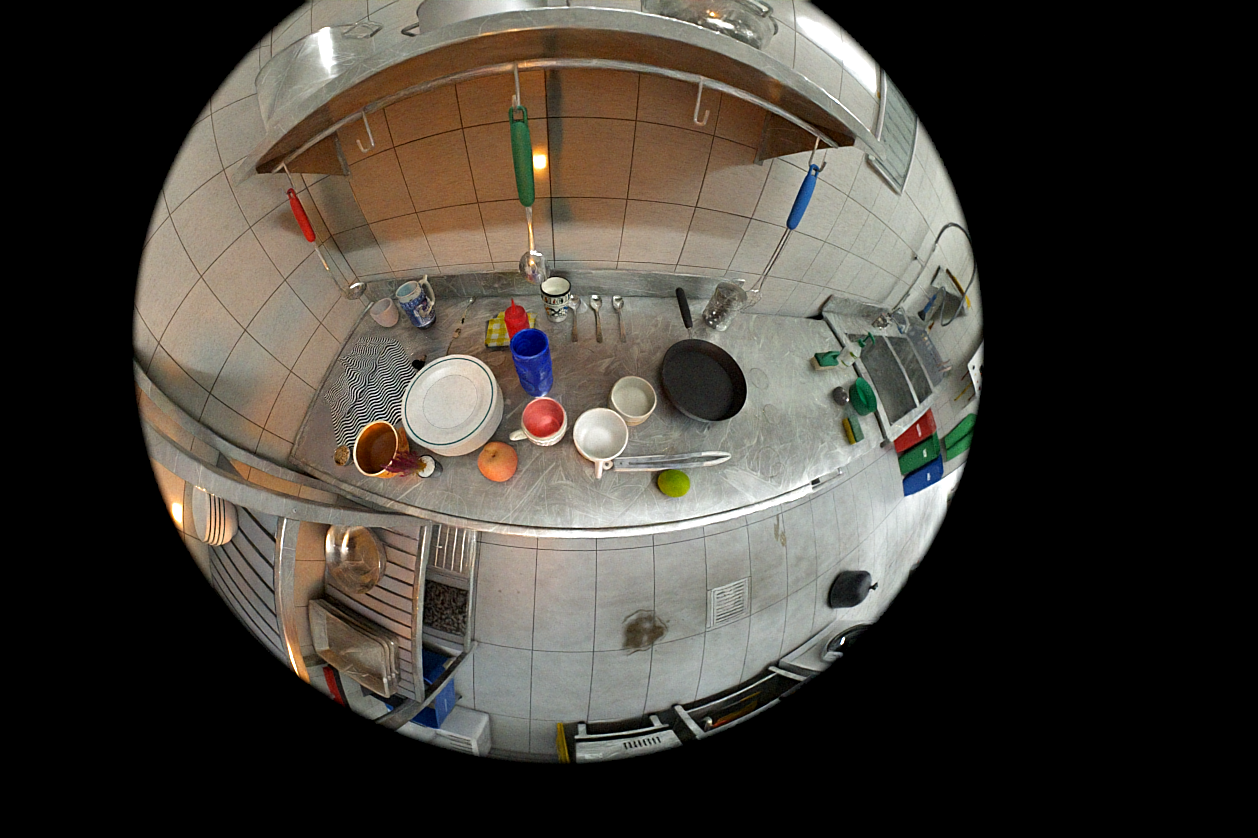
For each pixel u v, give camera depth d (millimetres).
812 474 371
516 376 591
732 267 668
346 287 493
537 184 520
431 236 632
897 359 507
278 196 333
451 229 617
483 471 388
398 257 685
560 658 538
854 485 786
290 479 367
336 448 415
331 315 631
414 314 636
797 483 356
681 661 434
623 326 670
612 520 378
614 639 601
